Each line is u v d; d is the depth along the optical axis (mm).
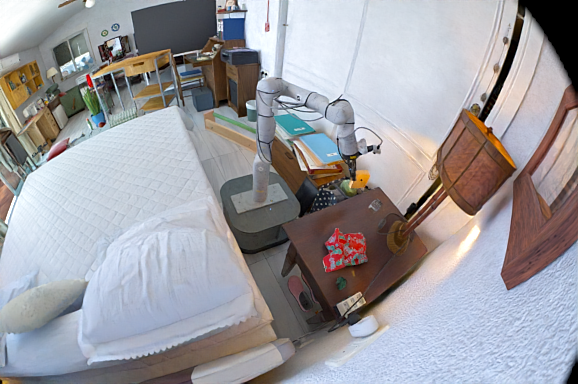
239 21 1658
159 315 442
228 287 490
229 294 493
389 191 1182
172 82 2282
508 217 206
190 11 1763
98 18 2005
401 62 660
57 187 1072
